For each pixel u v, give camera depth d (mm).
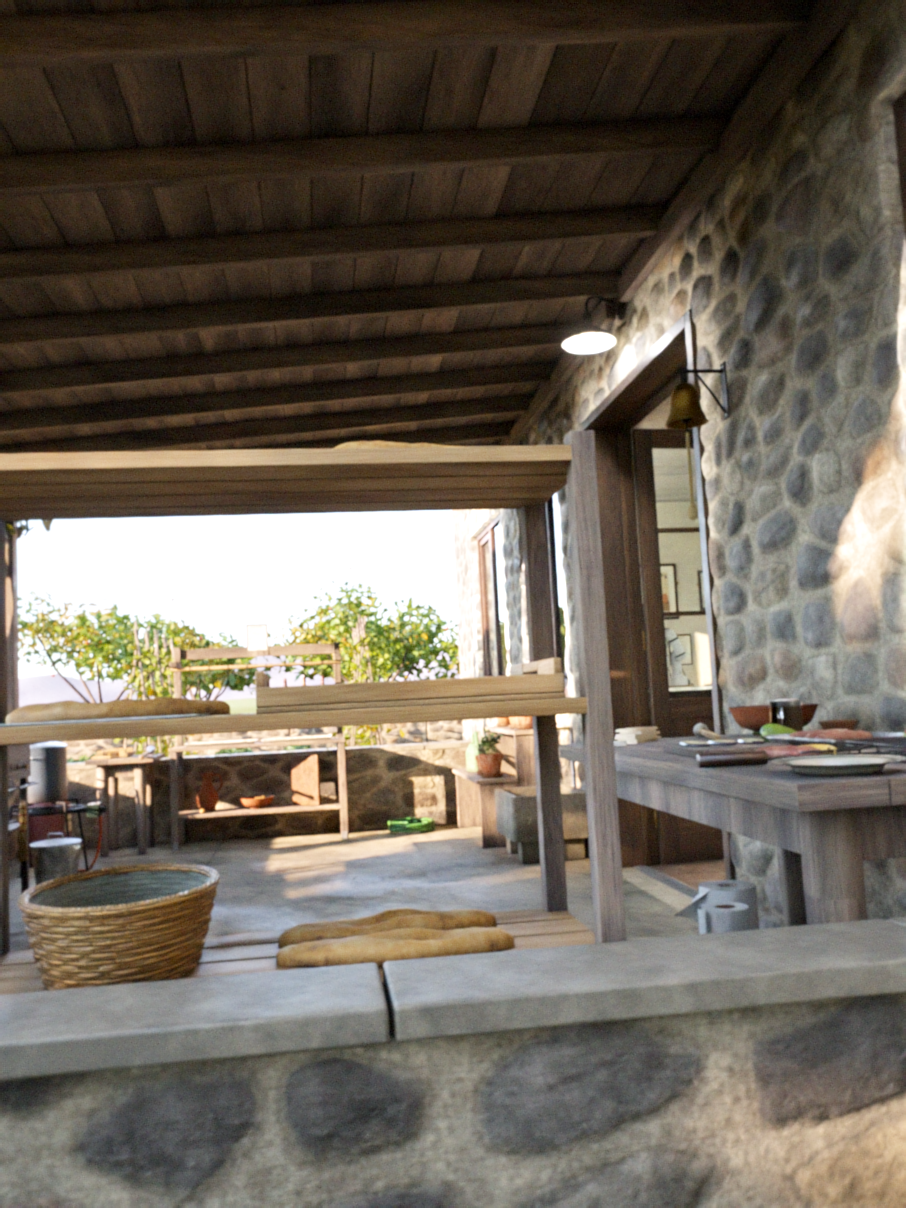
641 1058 1153
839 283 2771
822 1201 1165
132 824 6928
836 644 2856
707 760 1774
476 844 6188
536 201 3803
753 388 3296
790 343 3056
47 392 5148
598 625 1381
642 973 1168
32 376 4788
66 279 3676
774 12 2736
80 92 2785
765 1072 1170
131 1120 1073
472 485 1535
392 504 1652
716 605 3675
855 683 2747
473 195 3687
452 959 1273
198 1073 1087
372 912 4355
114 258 3662
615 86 3115
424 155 3211
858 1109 1181
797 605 3081
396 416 6272
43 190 3060
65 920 1265
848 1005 1192
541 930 1532
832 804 1454
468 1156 1116
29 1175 1054
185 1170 1075
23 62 2473
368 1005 1098
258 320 4337
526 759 6091
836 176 2735
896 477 2537
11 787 6589
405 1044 1119
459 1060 1125
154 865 1601
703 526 3736
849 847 1514
